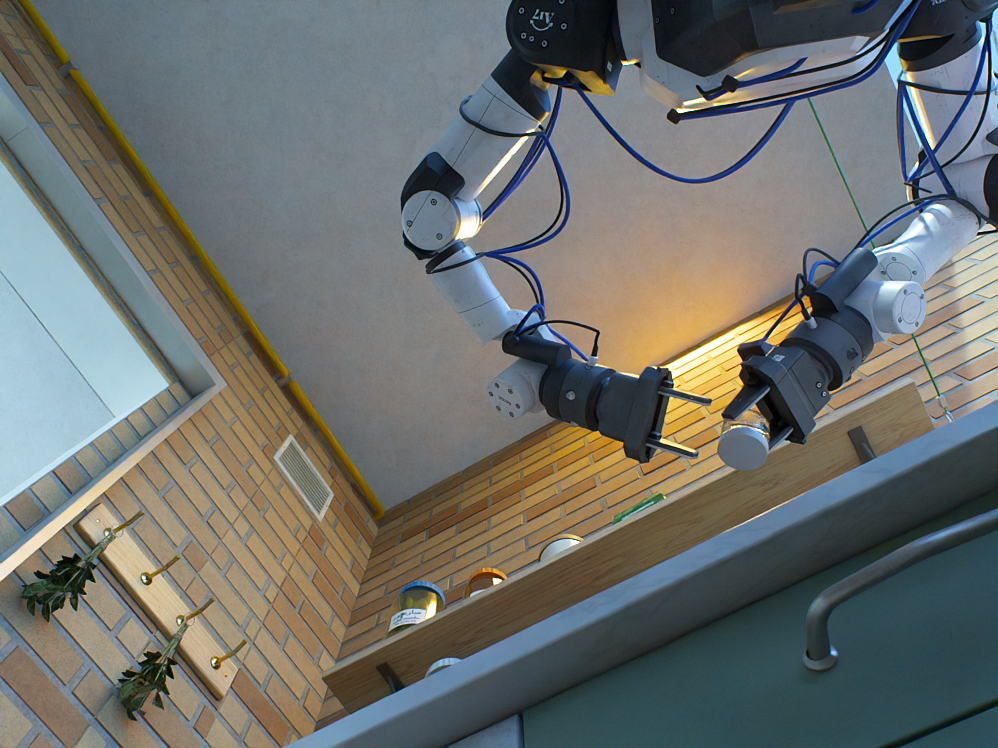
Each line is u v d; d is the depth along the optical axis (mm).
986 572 434
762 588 515
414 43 2147
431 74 2172
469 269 998
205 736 1335
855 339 872
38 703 1077
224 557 1648
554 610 1345
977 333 1586
